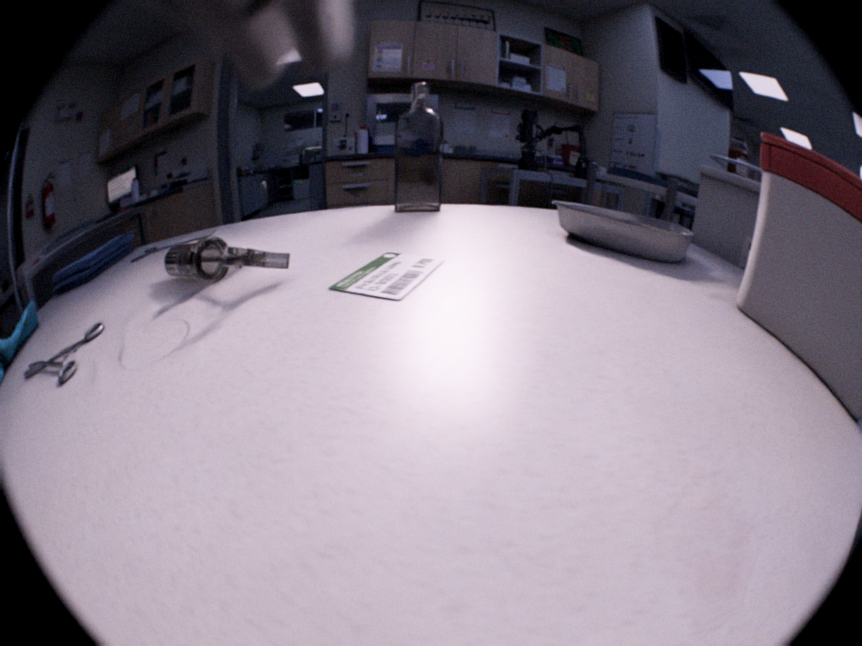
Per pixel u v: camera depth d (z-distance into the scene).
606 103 2.135
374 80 1.897
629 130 1.977
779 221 0.141
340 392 0.116
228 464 0.079
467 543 0.067
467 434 0.101
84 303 0.184
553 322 0.171
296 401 0.110
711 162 1.909
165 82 1.175
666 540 0.059
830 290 0.091
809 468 0.052
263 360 0.130
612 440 0.097
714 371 0.129
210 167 2.035
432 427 0.104
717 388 0.117
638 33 1.337
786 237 0.137
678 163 1.873
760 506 0.054
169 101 1.314
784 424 0.083
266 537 0.061
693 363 0.137
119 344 0.127
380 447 0.095
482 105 2.368
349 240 0.312
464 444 0.098
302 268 0.238
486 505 0.078
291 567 0.055
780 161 0.115
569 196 2.413
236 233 0.383
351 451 0.092
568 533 0.068
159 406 0.094
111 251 0.312
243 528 0.062
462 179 2.178
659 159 1.832
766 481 0.062
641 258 0.323
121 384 0.098
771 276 0.164
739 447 0.082
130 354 0.120
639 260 0.313
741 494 0.062
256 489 0.074
